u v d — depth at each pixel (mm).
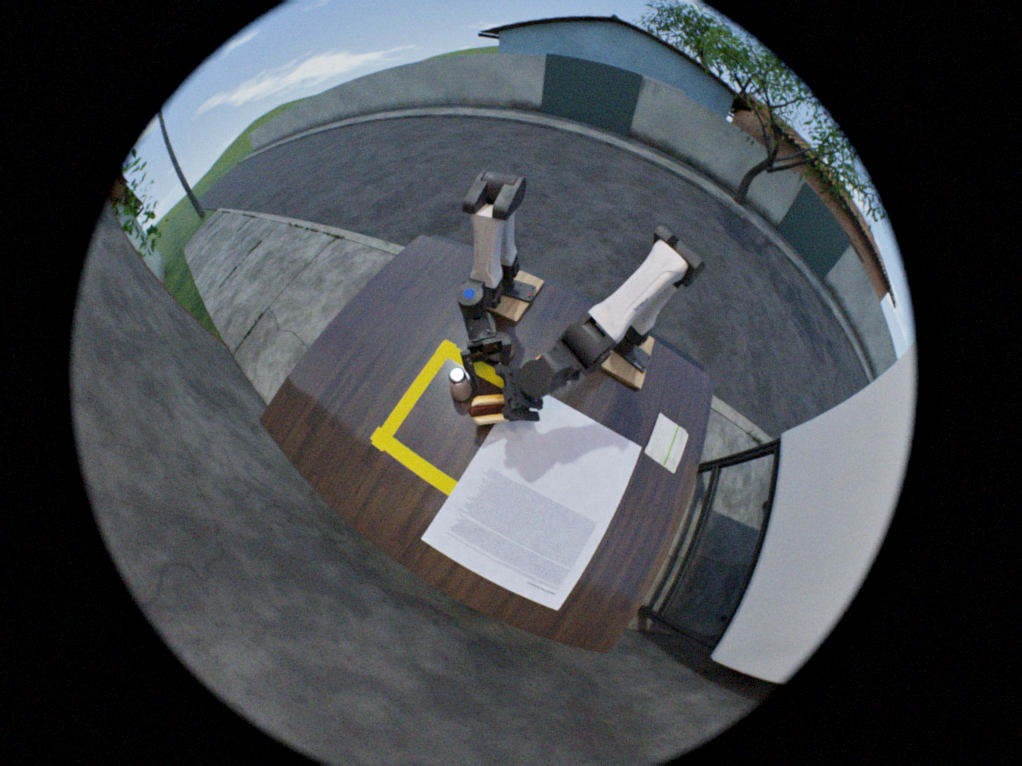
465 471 608
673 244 359
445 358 733
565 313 806
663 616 777
